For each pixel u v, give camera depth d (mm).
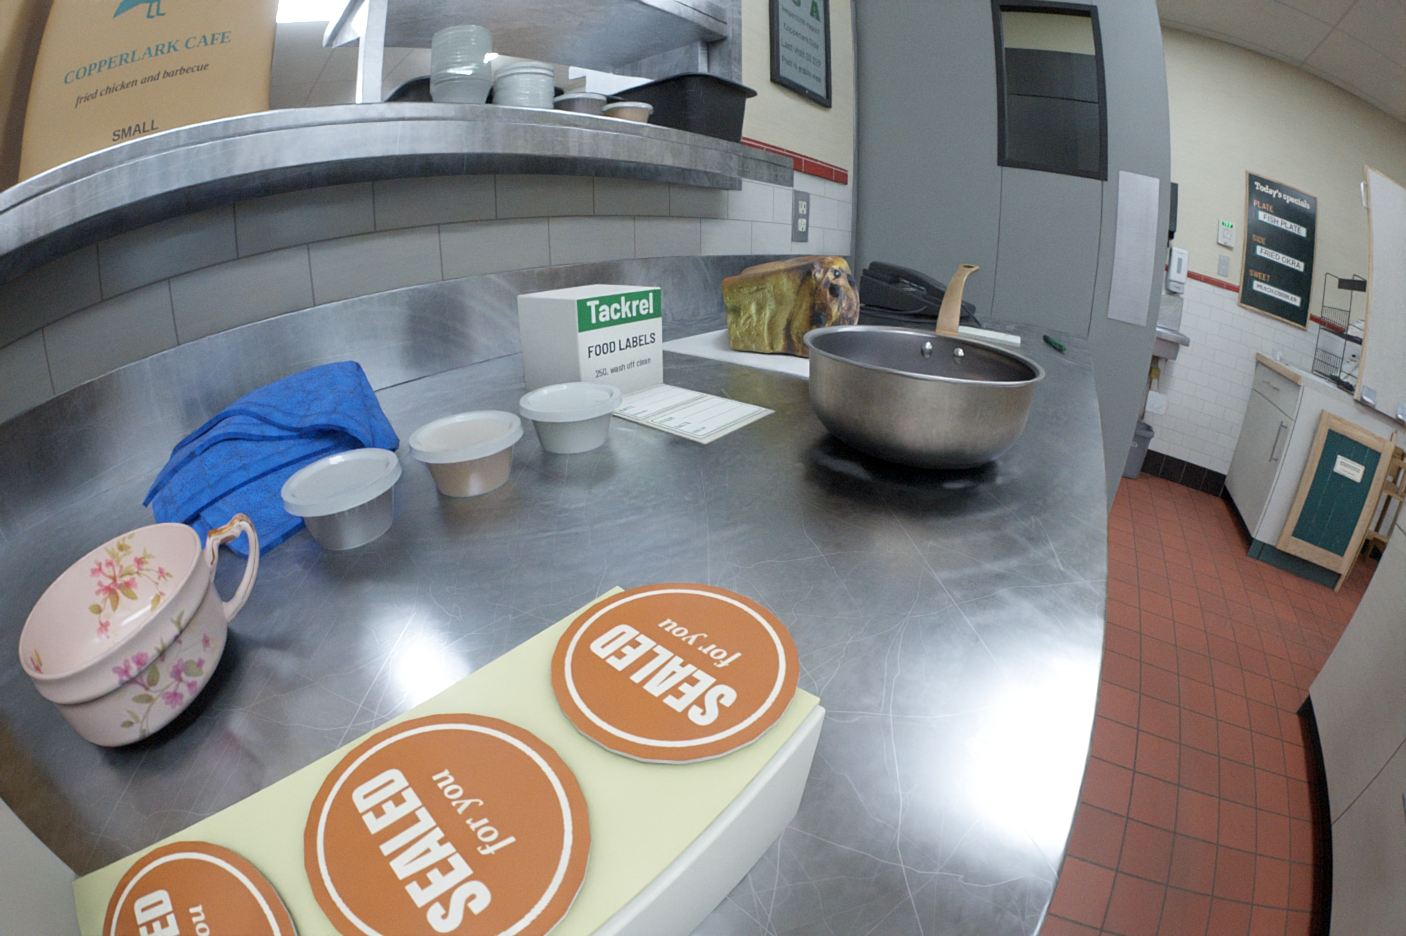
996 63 842
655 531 233
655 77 827
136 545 131
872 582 196
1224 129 1337
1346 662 534
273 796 58
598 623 108
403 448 324
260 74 244
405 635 163
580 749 80
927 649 160
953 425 253
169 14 140
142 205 231
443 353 515
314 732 117
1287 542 1289
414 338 483
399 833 58
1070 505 247
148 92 167
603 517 244
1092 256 892
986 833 95
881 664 156
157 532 137
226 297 335
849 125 1101
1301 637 967
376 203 427
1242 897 370
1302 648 921
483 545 220
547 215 595
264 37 228
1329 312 1148
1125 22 582
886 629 171
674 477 284
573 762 77
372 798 63
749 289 523
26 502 171
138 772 77
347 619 167
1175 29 1242
